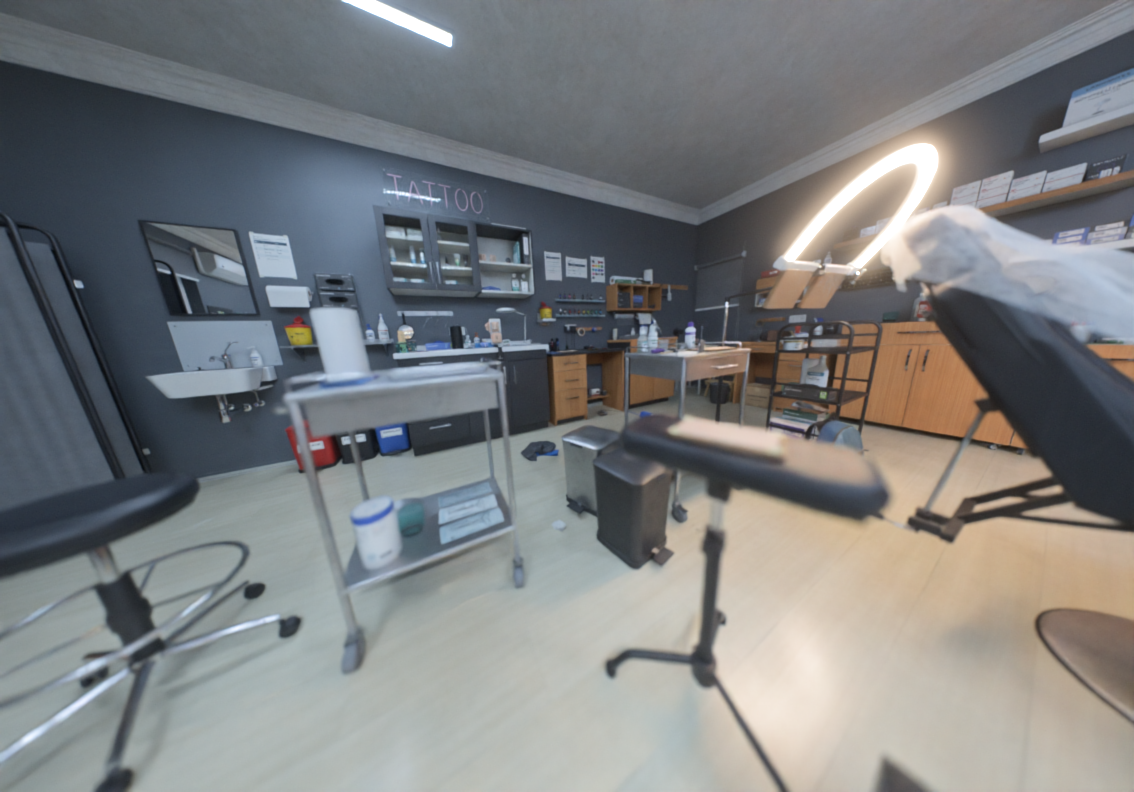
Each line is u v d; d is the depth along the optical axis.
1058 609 0.815
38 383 1.305
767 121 2.175
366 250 2.162
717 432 0.521
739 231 3.395
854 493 0.345
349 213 2.076
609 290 3.265
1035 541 1.076
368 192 2.109
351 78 1.665
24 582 1.119
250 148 1.788
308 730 0.642
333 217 2.037
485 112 1.959
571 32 1.473
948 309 0.681
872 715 0.621
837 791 0.522
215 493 1.763
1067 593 0.870
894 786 0.331
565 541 1.198
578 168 2.661
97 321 1.616
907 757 0.559
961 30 1.560
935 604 0.857
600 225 3.137
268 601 0.979
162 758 0.608
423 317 2.430
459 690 0.702
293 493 1.716
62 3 1.252
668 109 2.011
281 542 1.280
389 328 2.322
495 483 1.250
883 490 0.344
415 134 2.110
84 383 1.374
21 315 1.252
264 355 1.982
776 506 1.364
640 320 3.515
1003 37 1.611
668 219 3.614
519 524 1.324
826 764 0.555
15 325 1.252
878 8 1.431
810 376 1.852
